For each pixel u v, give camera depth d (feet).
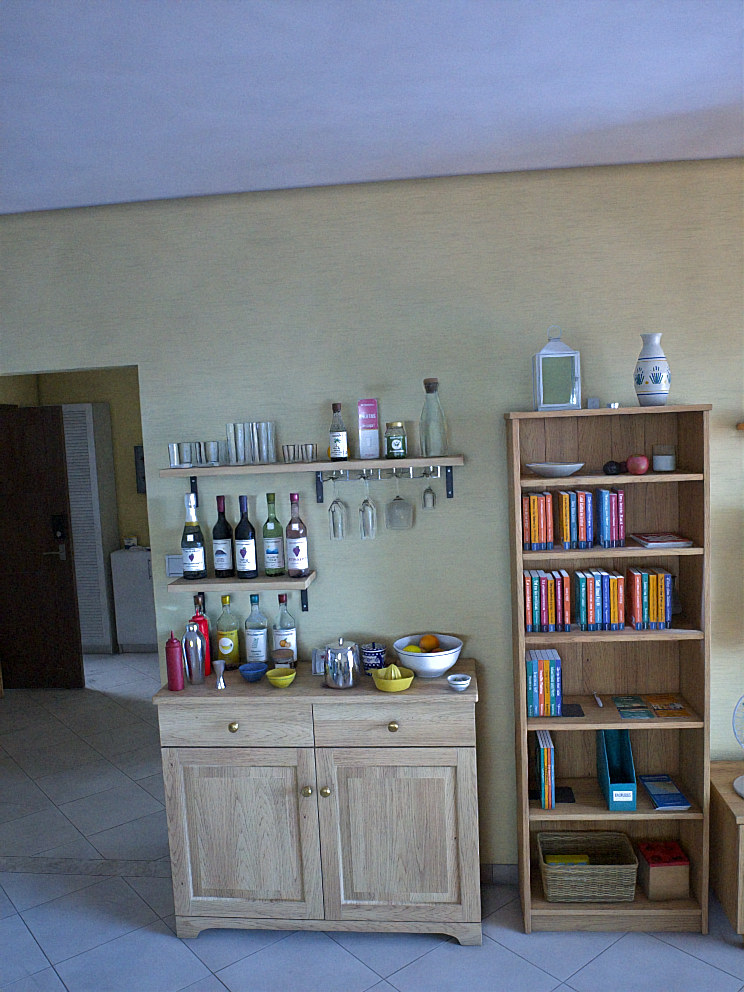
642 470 8.393
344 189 9.316
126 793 12.944
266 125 7.359
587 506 8.584
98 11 5.164
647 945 8.577
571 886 8.921
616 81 6.684
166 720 8.853
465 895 8.701
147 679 19.011
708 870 8.624
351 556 9.731
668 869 8.867
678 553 8.342
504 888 9.822
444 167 8.854
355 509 9.670
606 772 8.891
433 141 8.001
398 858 8.741
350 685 8.773
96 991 8.233
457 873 8.713
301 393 9.600
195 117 7.075
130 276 9.673
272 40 5.713
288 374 9.594
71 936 9.192
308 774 8.746
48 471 17.976
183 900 9.051
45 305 9.816
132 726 15.958
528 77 6.548
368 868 8.788
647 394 8.545
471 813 8.602
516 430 8.376
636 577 8.589
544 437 9.284
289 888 8.907
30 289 9.816
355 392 9.534
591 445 9.238
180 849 8.991
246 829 8.889
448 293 9.312
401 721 8.580
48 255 9.751
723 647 9.385
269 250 9.473
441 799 8.625
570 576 9.409
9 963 8.720
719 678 9.424
